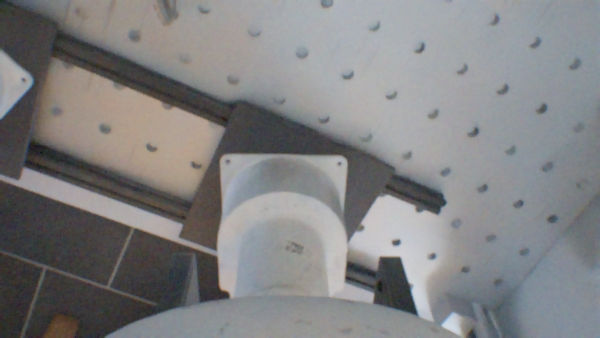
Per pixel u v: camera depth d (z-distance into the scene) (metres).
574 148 0.559
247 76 0.510
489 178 0.575
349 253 0.622
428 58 0.506
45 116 0.526
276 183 0.472
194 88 0.512
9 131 0.504
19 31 0.457
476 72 0.514
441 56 0.505
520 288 0.646
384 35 0.494
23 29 0.457
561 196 0.589
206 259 1.545
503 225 0.607
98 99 0.518
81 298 1.608
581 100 0.531
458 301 0.651
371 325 0.065
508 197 0.588
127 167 0.557
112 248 1.516
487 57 0.507
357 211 0.560
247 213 0.469
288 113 0.531
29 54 0.468
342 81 0.515
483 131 0.546
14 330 1.669
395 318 0.068
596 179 0.579
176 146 0.546
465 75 0.515
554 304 0.585
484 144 0.554
